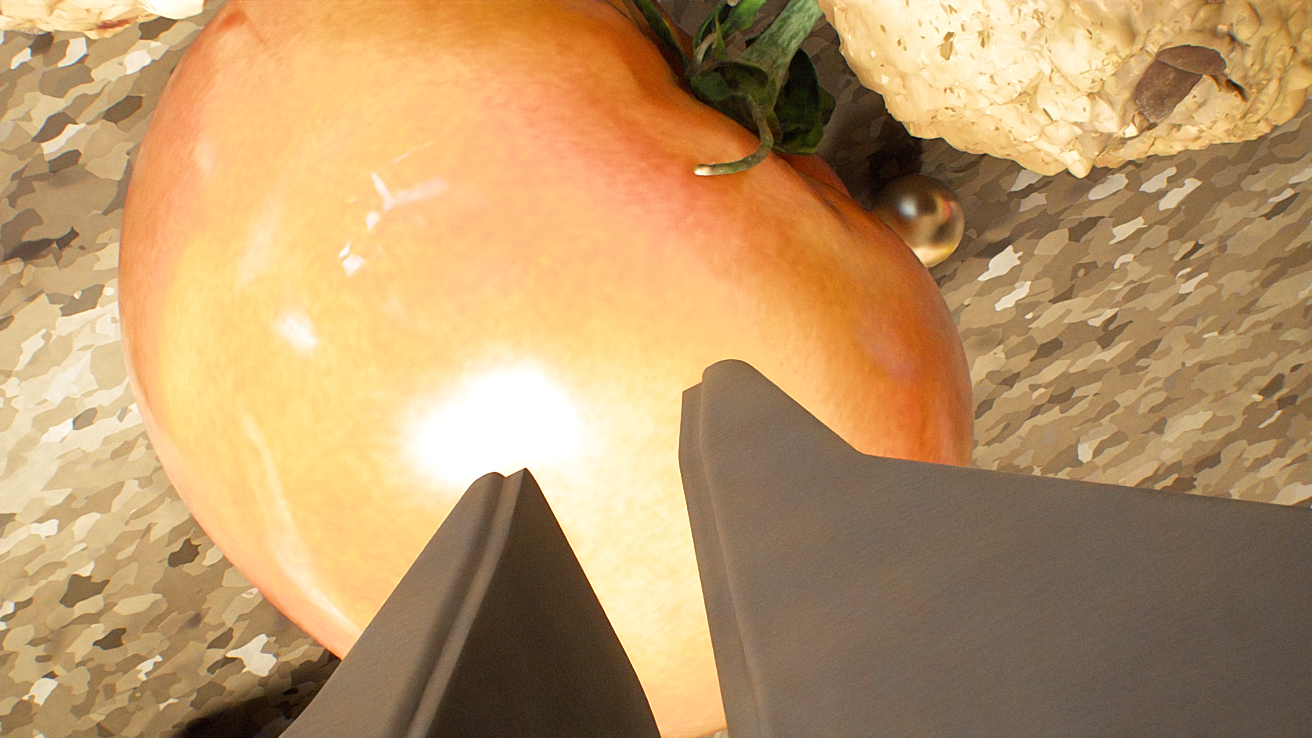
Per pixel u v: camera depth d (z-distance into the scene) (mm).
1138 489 110
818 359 297
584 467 291
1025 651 100
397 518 295
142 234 310
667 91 304
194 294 301
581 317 289
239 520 305
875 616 110
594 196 291
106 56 347
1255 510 102
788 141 330
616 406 290
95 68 347
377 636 140
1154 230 405
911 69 317
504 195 290
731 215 295
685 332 291
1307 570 95
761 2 322
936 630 106
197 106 307
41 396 370
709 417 149
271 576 308
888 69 319
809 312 297
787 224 299
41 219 356
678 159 296
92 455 377
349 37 299
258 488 301
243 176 298
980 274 401
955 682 101
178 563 390
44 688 396
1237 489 436
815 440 136
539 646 145
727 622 120
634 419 290
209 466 305
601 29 303
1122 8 313
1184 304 414
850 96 379
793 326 296
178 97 313
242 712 407
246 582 395
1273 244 412
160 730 405
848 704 103
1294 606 93
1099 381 417
